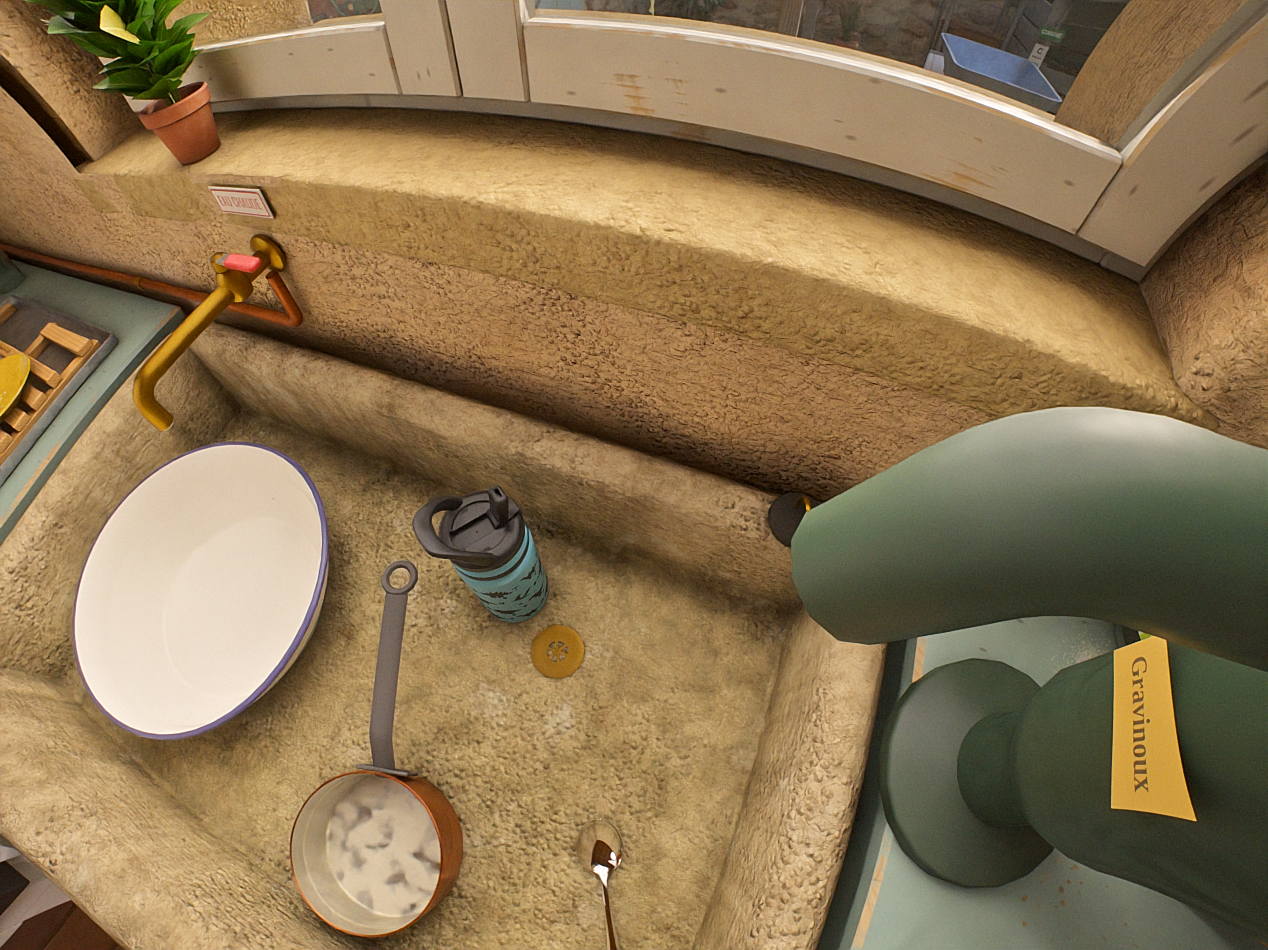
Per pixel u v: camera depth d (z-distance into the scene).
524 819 0.428
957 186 0.280
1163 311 0.257
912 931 0.254
